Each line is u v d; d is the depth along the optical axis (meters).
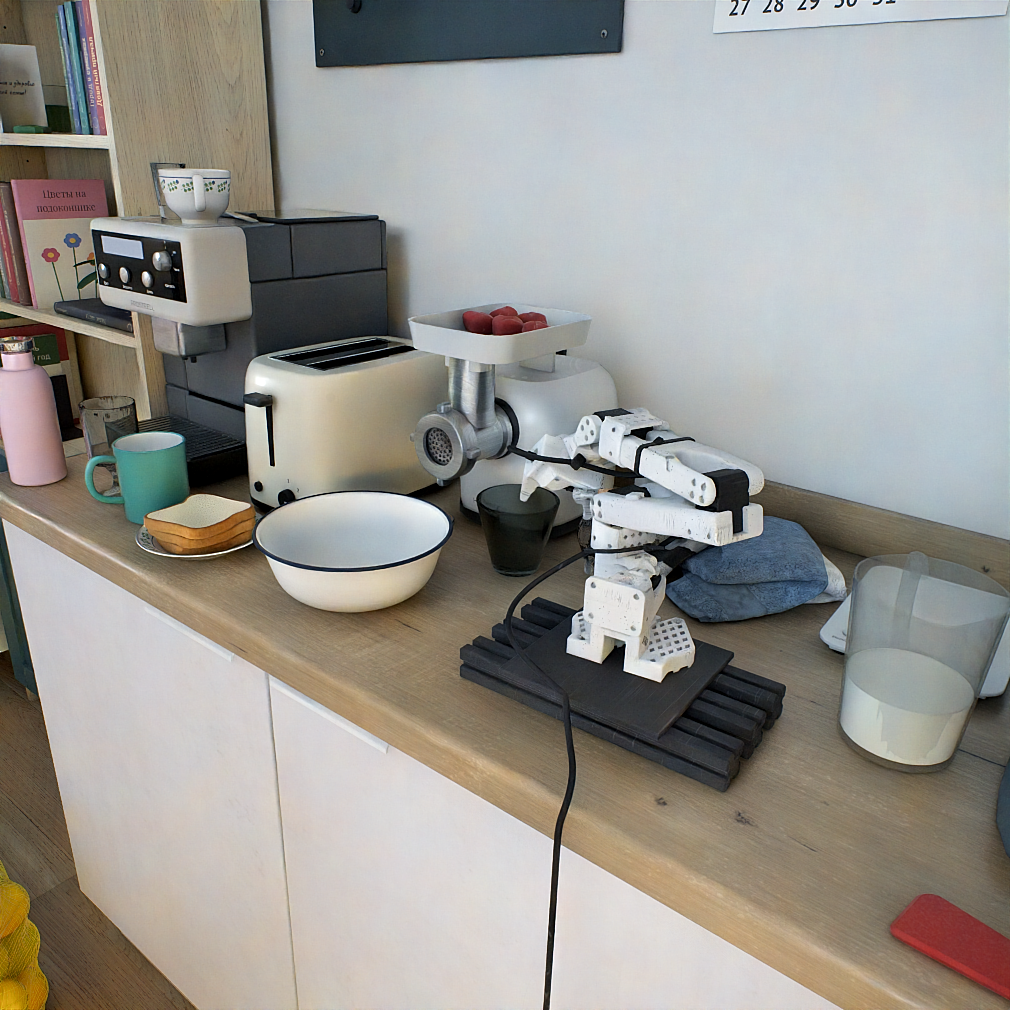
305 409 0.996
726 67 0.985
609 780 0.646
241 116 1.412
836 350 0.998
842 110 0.923
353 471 1.045
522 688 0.732
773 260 1.014
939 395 0.943
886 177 0.915
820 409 1.029
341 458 1.028
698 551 0.942
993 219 0.865
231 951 1.136
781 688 0.712
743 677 0.727
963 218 0.881
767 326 1.041
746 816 0.615
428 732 0.699
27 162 1.882
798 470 1.068
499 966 0.764
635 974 0.656
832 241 0.967
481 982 0.789
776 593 0.877
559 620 0.806
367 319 1.317
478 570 0.966
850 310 0.976
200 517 0.971
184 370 1.296
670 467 0.658
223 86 1.375
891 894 0.553
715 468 0.675
